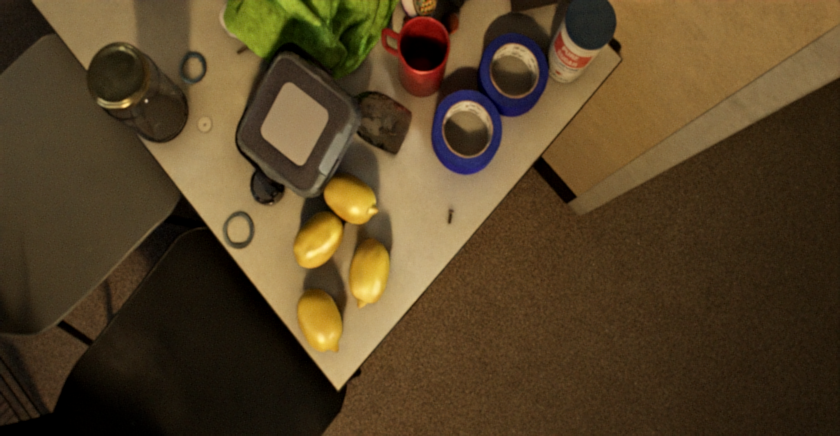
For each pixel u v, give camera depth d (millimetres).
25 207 1150
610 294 1591
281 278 847
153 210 1126
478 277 1591
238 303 1121
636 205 1633
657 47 877
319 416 1069
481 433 1524
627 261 1607
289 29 866
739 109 822
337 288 846
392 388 1538
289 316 838
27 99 1168
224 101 889
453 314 1573
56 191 1155
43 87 1171
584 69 862
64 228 1140
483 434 1524
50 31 1682
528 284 1591
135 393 1090
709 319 1585
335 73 895
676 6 789
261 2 844
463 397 1538
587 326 1575
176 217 1298
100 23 905
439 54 888
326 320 782
